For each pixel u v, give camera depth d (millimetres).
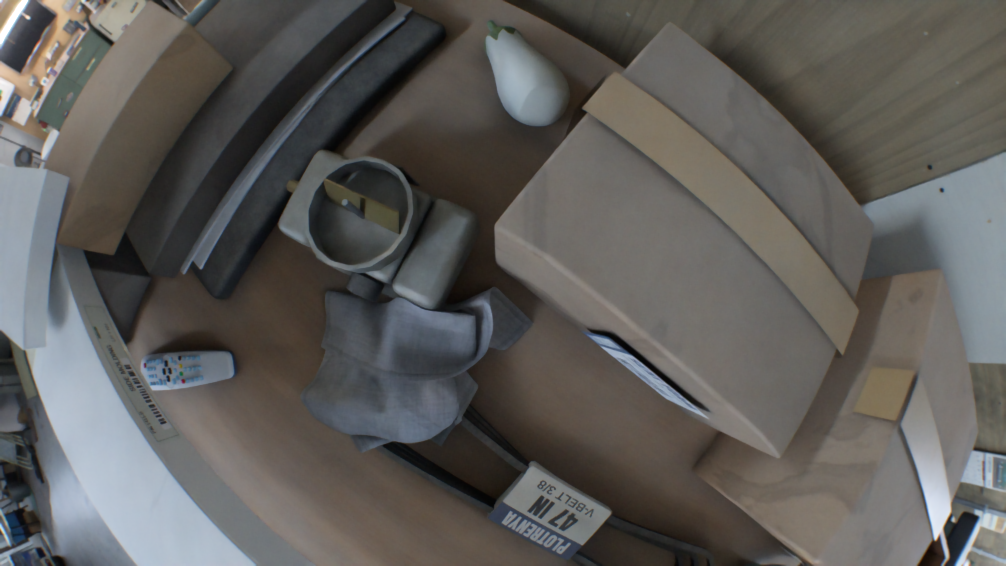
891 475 138
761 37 278
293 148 357
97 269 271
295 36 313
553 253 215
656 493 352
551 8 466
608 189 219
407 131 390
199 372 341
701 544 343
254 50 312
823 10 185
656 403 362
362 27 346
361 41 362
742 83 228
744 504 244
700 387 213
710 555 310
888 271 353
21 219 143
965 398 140
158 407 229
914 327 168
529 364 367
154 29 214
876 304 230
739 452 301
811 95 285
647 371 260
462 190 383
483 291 373
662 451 356
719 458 323
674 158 216
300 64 314
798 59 262
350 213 302
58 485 1646
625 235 216
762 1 235
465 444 359
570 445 358
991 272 145
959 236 187
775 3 225
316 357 367
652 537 314
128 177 261
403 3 412
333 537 346
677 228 216
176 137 298
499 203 382
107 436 188
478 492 347
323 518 349
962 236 182
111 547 1613
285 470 354
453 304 354
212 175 308
